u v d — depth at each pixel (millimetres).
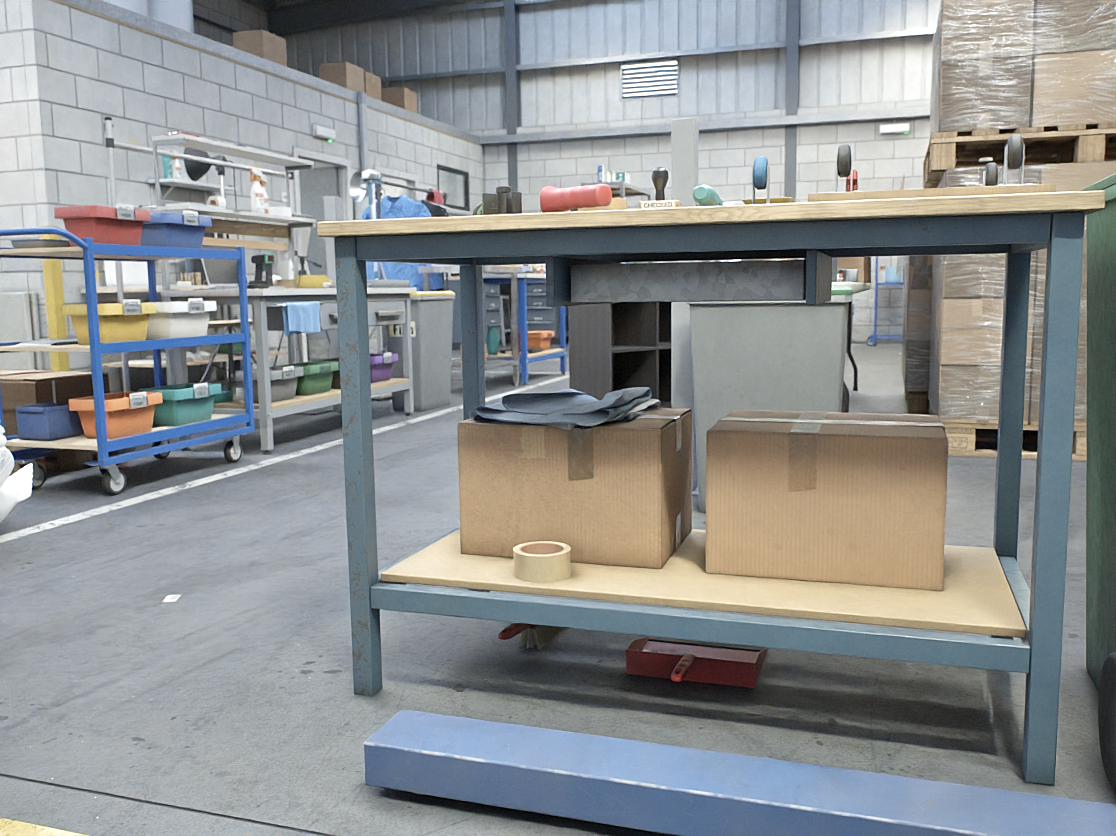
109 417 3611
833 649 1510
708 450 1731
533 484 1843
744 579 1719
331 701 1762
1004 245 1835
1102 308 1671
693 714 1687
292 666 1930
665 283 1662
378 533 2982
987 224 1368
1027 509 3174
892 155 11928
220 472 4038
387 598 1749
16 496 3080
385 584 1771
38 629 2165
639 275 1674
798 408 3043
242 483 3797
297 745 1593
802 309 2990
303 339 9489
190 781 1480
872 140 11982
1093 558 1774
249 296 4388
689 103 12805
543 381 7819
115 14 7106
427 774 1387
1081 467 3878
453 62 13757
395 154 11175
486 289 11974
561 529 1837
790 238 1454
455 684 1831
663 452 1777
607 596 1656
